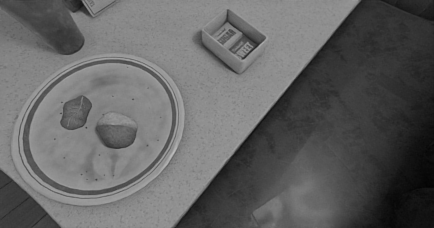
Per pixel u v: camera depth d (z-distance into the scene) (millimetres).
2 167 377
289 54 478
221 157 394
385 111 764
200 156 393
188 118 418
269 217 632
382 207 655
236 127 415
